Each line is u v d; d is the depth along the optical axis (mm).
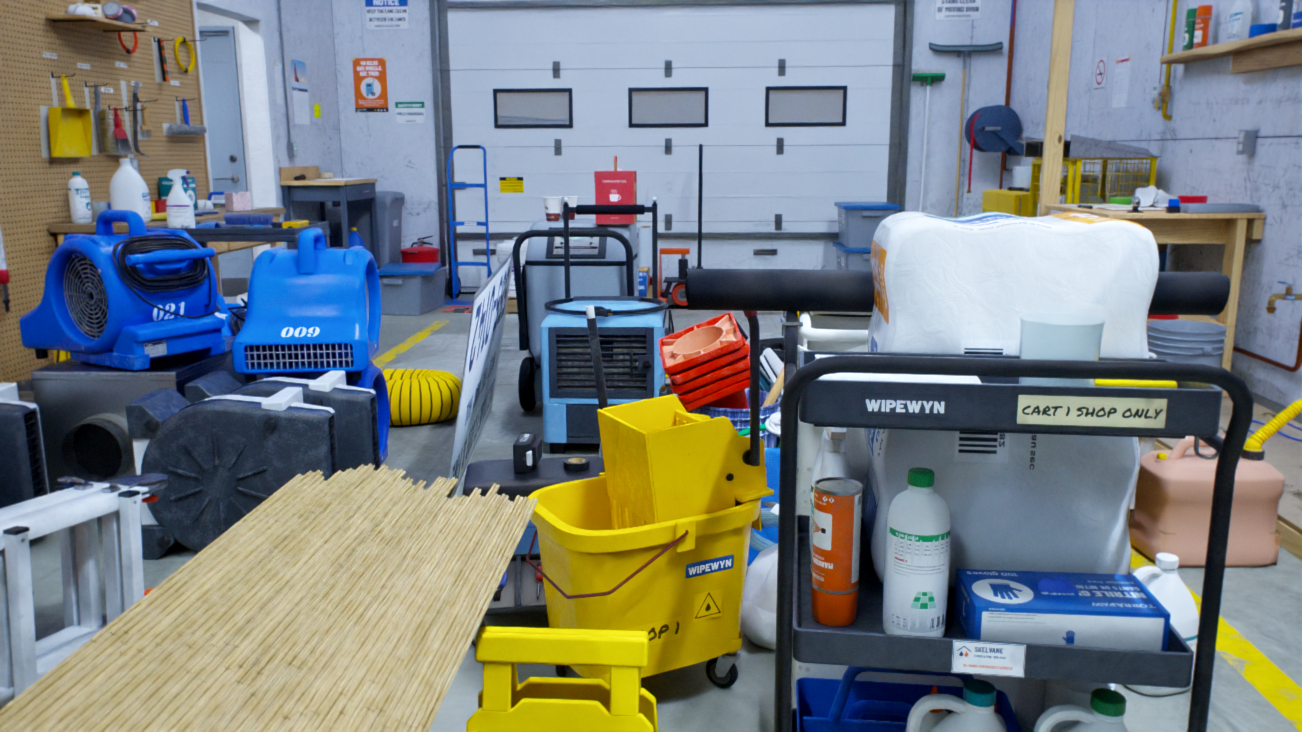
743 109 8226
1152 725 2137
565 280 4385
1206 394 1222
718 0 8030
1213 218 4502
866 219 7532
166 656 877
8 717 835
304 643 897
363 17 8310
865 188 8295
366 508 1239
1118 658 1301
